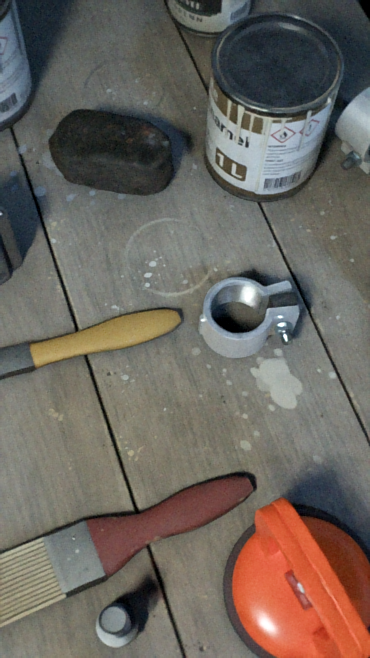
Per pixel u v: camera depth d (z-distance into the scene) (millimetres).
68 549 597
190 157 769
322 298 710
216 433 655
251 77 649
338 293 712
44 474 636
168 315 684
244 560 594
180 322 686
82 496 629
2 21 676
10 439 647
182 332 692
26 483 632
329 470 644
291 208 749
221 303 699
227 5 797
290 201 752
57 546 598
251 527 615
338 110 799
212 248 727
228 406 665
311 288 714
